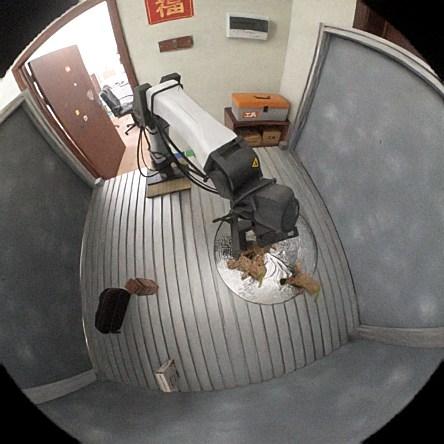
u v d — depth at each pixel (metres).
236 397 0.248
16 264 0.155
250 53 0.655
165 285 0.456
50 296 0.266
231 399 0.241
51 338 0.185
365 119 0.245
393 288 0.230
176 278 0.467
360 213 0.376
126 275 0.472
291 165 0.656
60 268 0.357
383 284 0.274
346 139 0.354
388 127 0.180
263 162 0.662
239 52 0.647
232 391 0.282
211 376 0.325
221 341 0.379
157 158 0.449
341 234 0.487
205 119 0.202
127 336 0.374
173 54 0.593
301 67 0.596
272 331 0.385
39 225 0.285
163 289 0.451
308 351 0.339
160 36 0.432
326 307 0.405
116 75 2.349
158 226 0.544
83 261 0.484
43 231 0.302
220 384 0.309
